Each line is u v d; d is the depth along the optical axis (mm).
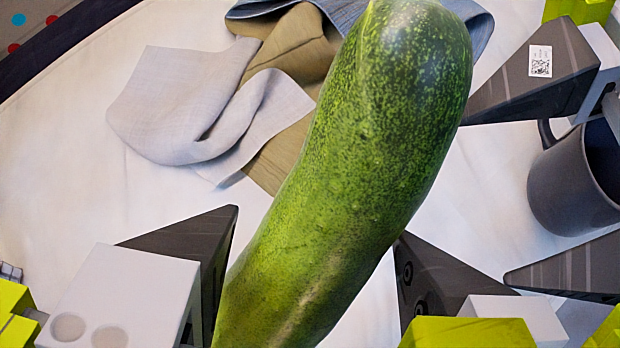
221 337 132
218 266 99
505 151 327
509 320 57
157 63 369
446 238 303
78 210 319
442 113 87
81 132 347
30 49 394
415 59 82
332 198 101
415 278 110
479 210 309
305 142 108
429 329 54
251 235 309
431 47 81
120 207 320
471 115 129
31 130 352
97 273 63
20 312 64
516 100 123
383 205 98
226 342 131
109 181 328
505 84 126
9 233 313
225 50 363
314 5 316
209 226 112
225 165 318
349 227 102
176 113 318
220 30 381
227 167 317
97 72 372
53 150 342
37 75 377
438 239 303
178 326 58
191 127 303
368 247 107
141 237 94
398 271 128
